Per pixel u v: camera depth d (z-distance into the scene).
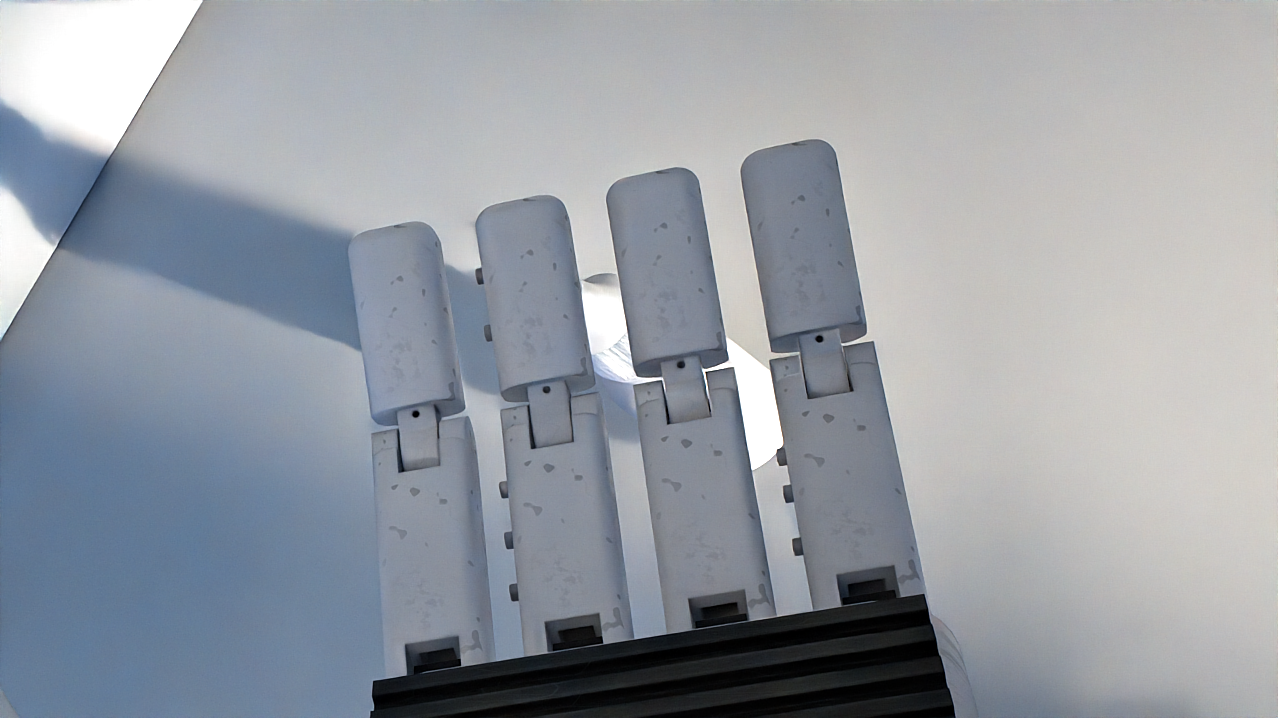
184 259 0.615
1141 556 0.433
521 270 0.366
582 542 0.348
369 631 0.541
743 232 0.508
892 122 0.493
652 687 0.311
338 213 0.585
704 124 0.523
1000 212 0.471
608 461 0.358
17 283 0.642
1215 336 0.436
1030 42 0.478
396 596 0.352
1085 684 0.433
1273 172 0.438
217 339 0.599
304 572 0.559
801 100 0.508
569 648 0.343
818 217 0.355
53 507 0.619
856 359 0.352
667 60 0.534
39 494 0.624
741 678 0.308
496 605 0.521
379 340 0.371
